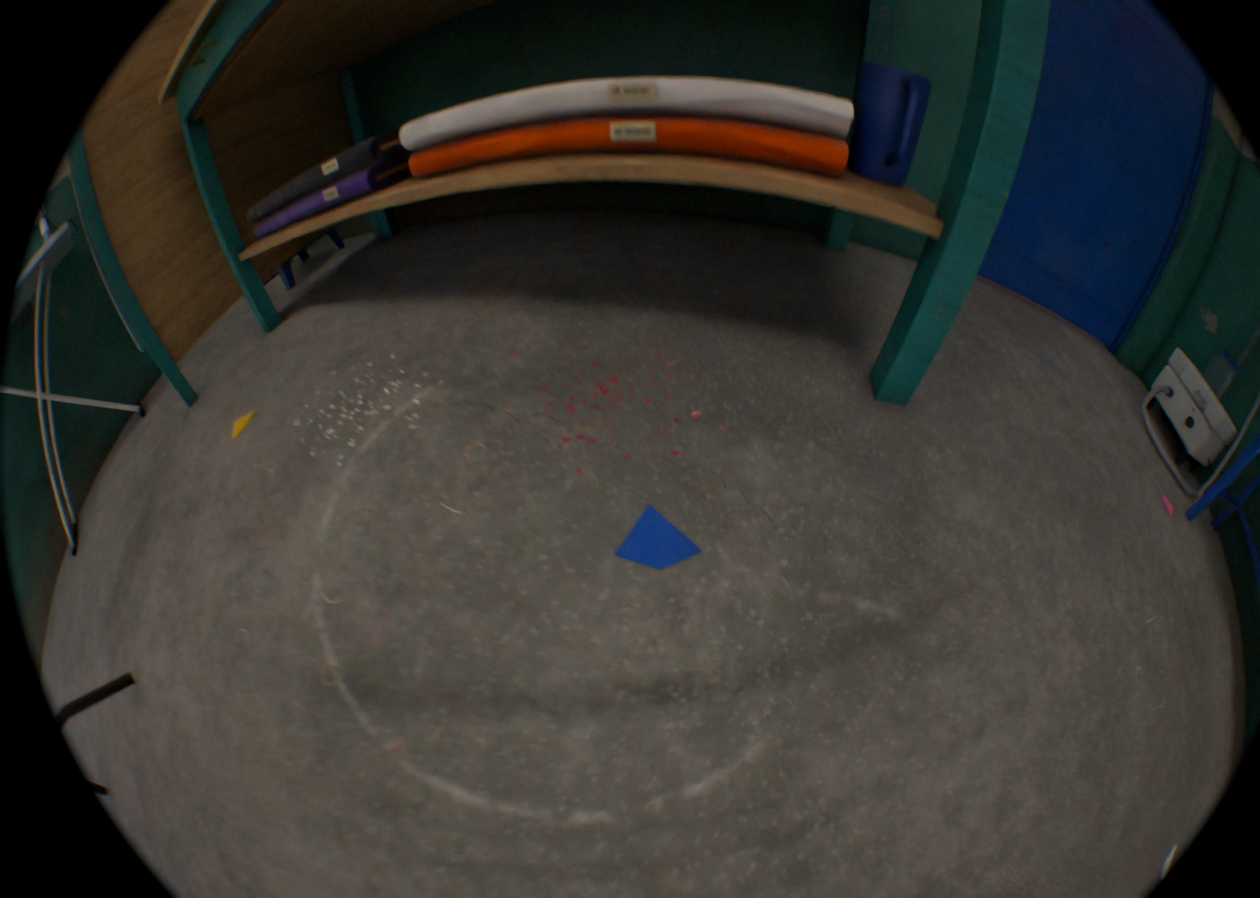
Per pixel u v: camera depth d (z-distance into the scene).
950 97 0.433
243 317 0.735
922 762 0.183
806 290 0.615
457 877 0.124
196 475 0.329
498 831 0.160
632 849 0.161
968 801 0.146
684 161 0.308
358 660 0.229
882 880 0.119
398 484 0.348
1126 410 0.485
